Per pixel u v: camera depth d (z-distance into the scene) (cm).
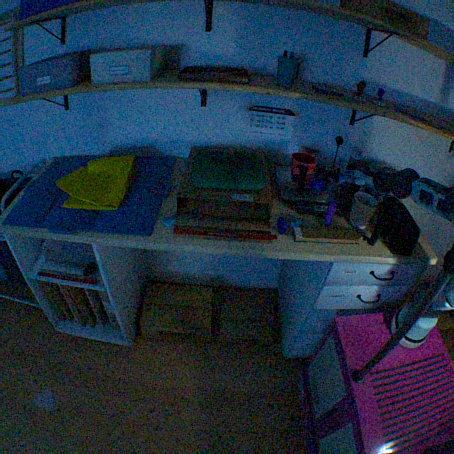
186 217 103.4
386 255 95.7
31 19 66.1
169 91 118.3
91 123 126.5
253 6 93.1
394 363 88.2
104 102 120.2
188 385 139.1
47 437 98.0
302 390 128.2
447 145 124.3
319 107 120.8
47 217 96.5
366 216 101.7
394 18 67.6
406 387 79.6
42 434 98.4
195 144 134.7
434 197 61.9
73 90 88.0
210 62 110.0
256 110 123.3
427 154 129.7
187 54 107.6
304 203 111.3
